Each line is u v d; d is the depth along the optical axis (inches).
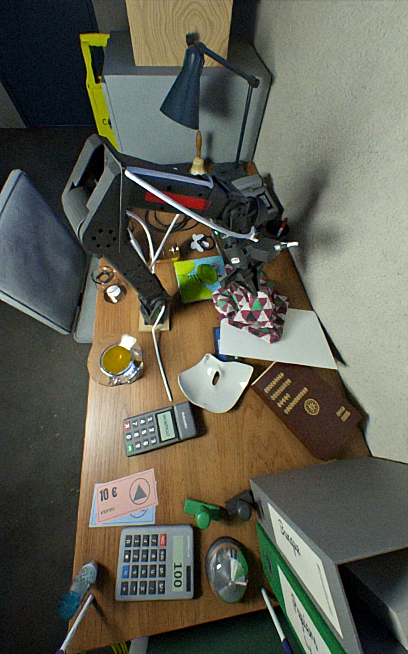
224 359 23.40
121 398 21.69
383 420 19.10
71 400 47.87
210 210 14.85
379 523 9.88
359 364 21.10
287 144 29.51
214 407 20.71
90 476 18.85
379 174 17.27
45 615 34.21
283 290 28.20
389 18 15.43
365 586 9.27
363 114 18.12
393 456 18.49
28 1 67.47
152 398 21.82
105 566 16.49
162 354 23.82
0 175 79.79
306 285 28.39
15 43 74.26
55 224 32.56
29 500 40.19
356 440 20.97
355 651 7.35
